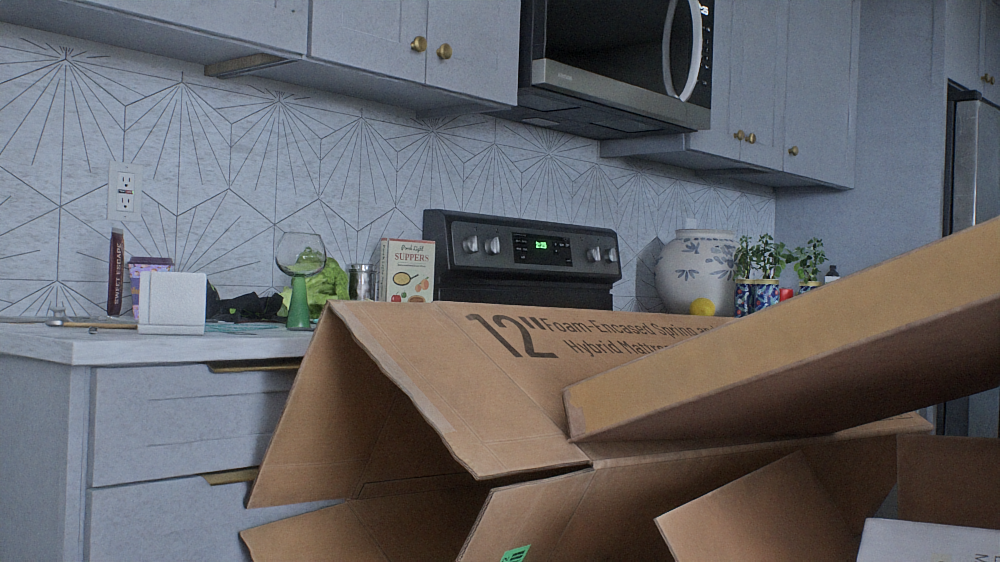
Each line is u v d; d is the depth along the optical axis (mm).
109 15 1595
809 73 3469
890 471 1805
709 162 3288
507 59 2268
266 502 1407
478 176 2678
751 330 990
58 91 1825
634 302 3253
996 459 1321
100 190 1889
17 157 1773
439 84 2106
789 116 3345
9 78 1759
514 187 2790
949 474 1347
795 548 1171
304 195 2247
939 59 3575
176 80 2003
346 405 1392
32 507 1306
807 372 1002
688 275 2985
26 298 1790
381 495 1548
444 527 1550
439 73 2106
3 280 1759
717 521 1027
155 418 1316
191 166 2032
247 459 1417
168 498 1325
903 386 1205
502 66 2255
